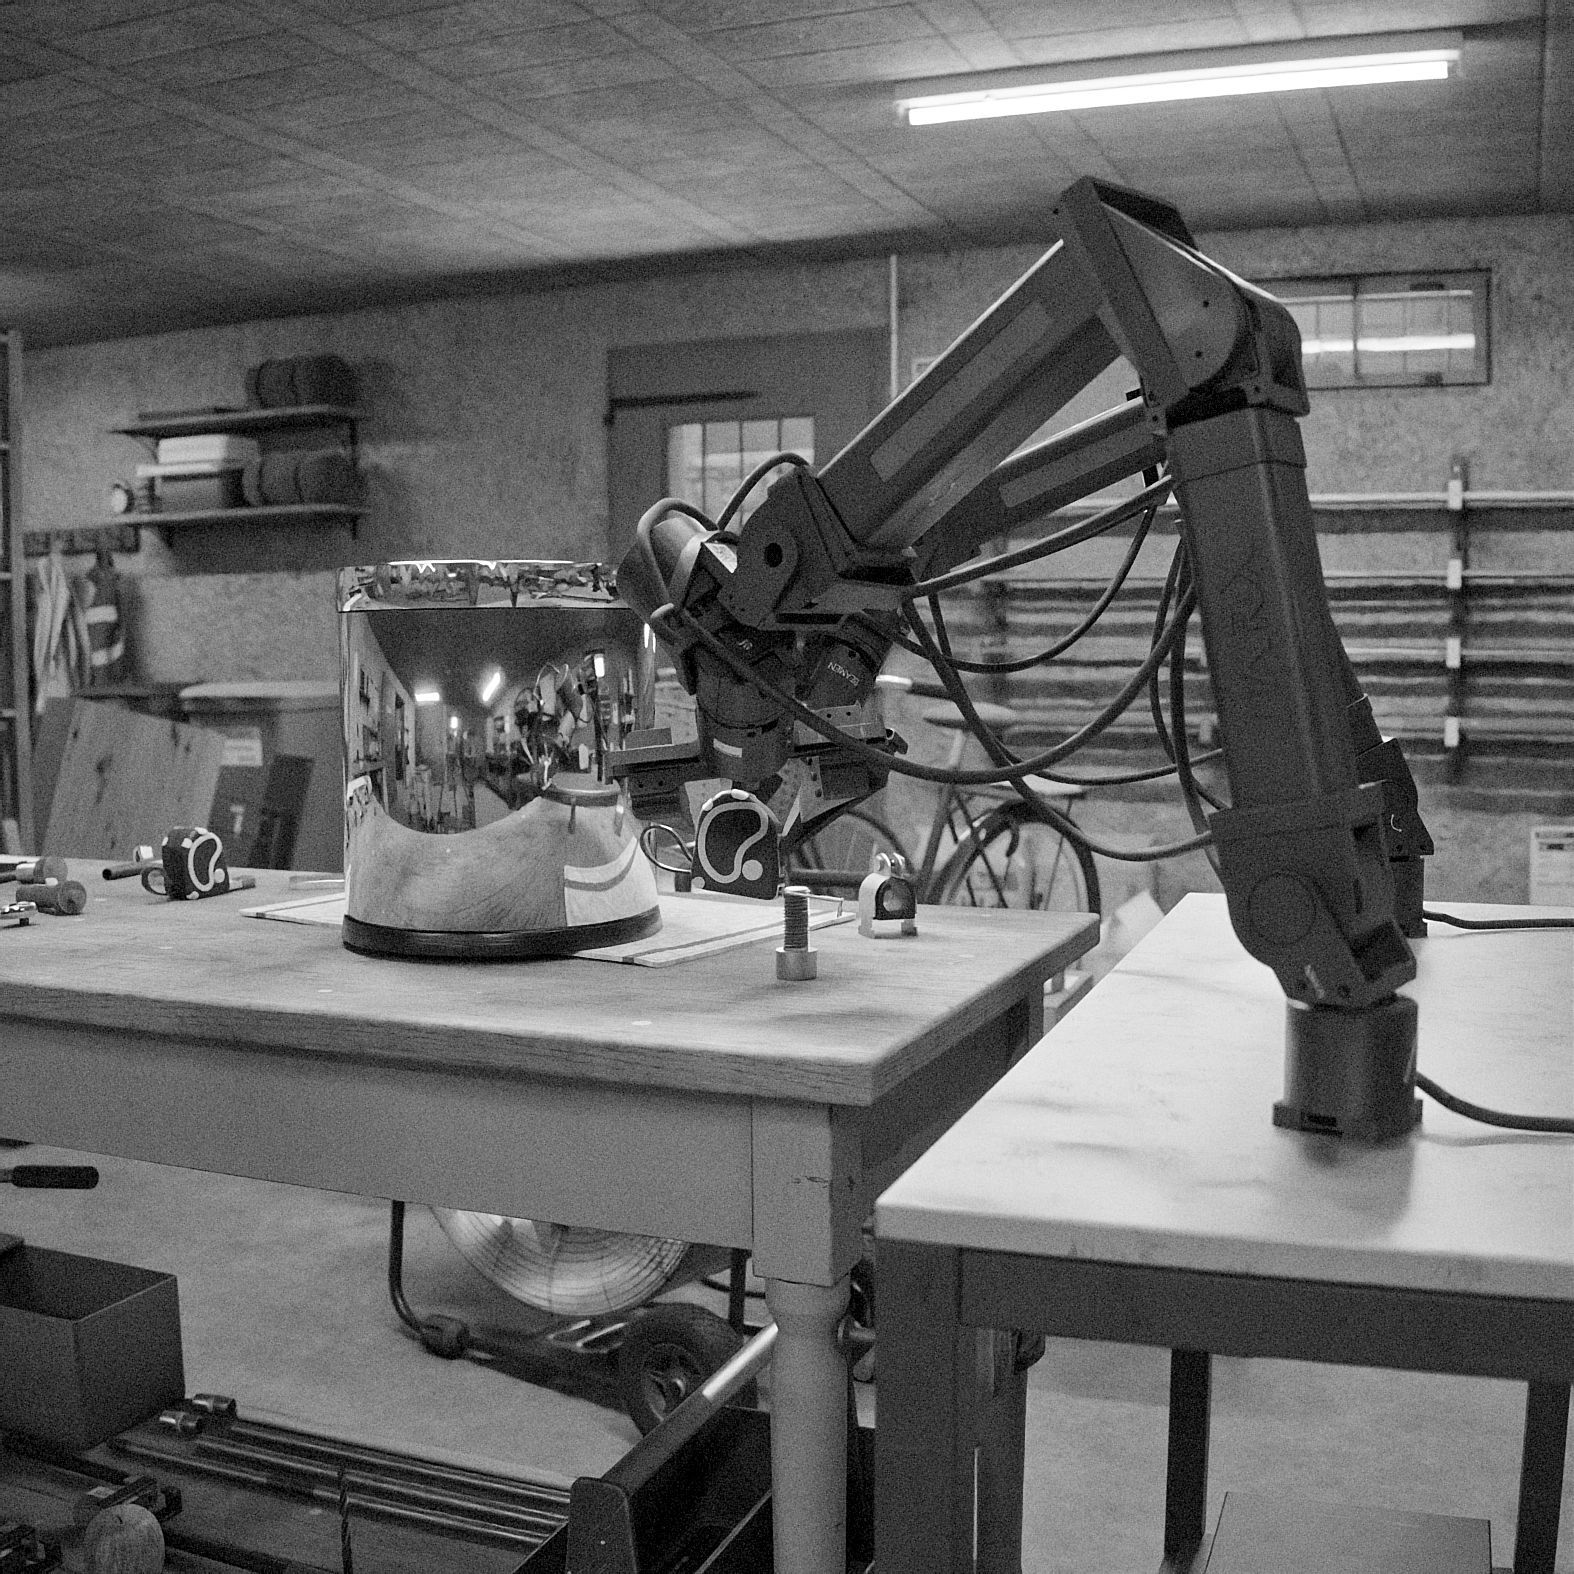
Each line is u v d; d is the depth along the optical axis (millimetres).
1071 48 3600
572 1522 1234
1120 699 877
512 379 6180
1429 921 1402
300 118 4014
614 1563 1225
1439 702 5134
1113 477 1259
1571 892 5029
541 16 3390
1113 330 801
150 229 5036
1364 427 5144
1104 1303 677
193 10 3271
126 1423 1895
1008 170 4579
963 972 1310
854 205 4961
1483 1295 633
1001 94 3789
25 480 7057
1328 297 5173
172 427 6468
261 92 3805
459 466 6279
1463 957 1237
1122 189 824
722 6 3354
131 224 4965
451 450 6285
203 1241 3071
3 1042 1376
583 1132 1182
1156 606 5420
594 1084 1175
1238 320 768
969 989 1245
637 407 5962
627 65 3706
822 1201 1099
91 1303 2033
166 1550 1633
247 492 6318
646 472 5975
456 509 6300
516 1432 2323
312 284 5913
